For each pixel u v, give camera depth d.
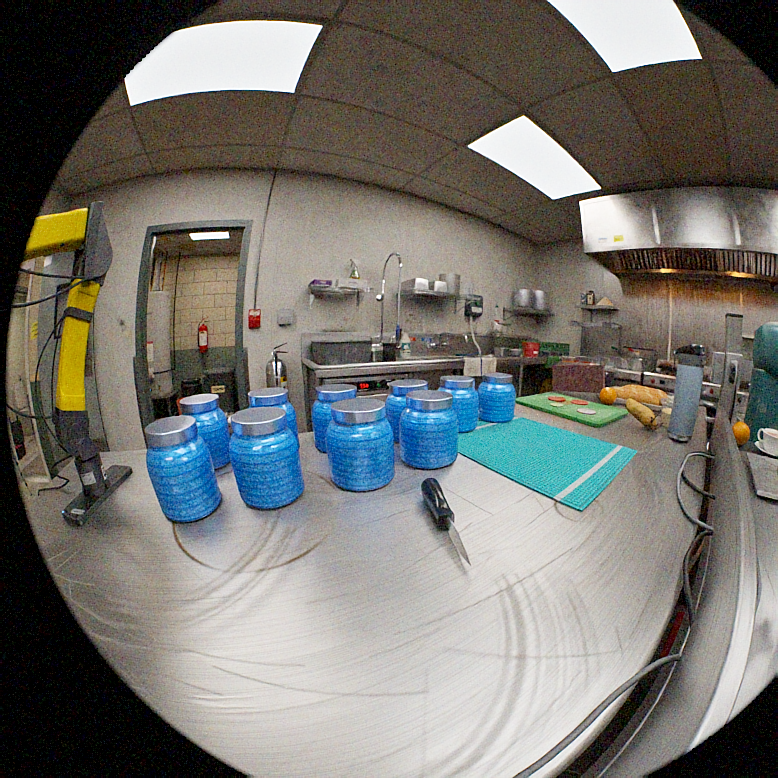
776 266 1.042
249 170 1.417
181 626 0.080
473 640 0.151
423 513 0.337
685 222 1.340
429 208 2.551
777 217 0.625
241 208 1.490
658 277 2.395
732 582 0.078
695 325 2.137
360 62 0.667
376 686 0.101
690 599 0.125
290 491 0.314
